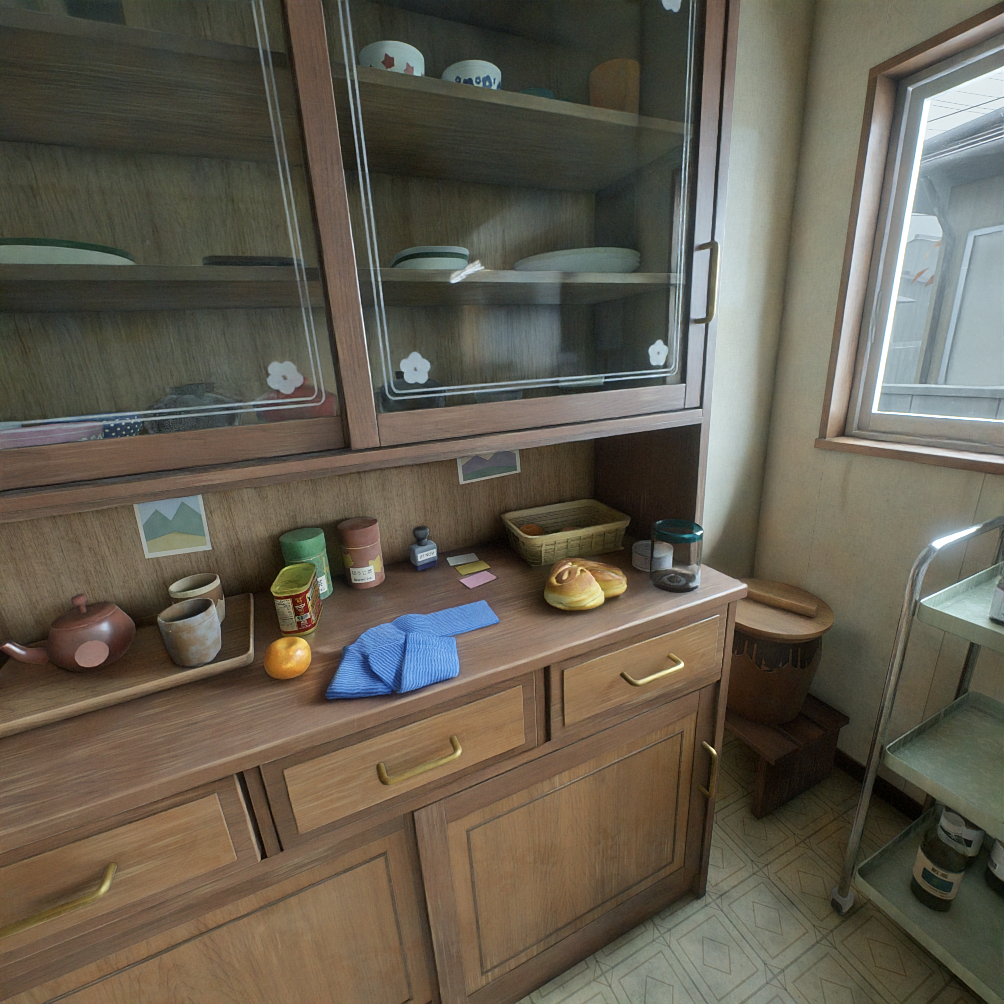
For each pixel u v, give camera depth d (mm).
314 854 636
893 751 883
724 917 1013
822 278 1175
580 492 1141
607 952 966
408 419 609
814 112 1127
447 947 758
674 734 868
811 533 1314
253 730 548
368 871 685
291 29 464
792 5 1061
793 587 1324
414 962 771
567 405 701
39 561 741
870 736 1256
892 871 977
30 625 757
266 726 553
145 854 507
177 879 529
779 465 1369
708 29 645
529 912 827
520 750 702
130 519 778
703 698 875
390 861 697
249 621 779
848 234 1099
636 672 761
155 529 795
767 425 1372
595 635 694
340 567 944
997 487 940
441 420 627
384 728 595
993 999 765
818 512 1286
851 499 1201
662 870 972
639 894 953
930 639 1091
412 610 794
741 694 1244
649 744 848
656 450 930
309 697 598
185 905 550
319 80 484
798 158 1177
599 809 835
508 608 782
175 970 597
